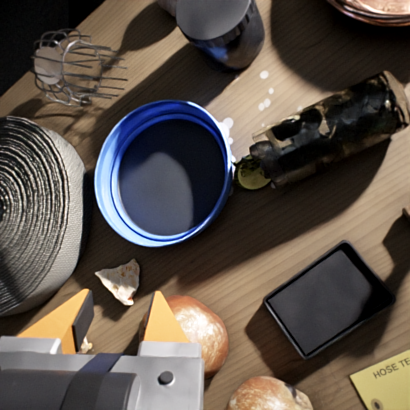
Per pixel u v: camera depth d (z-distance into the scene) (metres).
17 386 0.137
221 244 0.449
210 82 0.486
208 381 0.430
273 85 0.455
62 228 0.479
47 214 0.491
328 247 0.406
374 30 0.423
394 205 0.389
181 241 0.433
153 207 0.483
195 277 0.454
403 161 0.392
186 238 0.429
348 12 0.397
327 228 0.409
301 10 0.457
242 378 0.417
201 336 0.392
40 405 0.131
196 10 0.417
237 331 0.427
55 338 0.190
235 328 0.428
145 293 0.474
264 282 0.424
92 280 0.505
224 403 0.420
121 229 0.476
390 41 0.415
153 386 0.157
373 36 0.422
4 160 0.533
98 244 0.510
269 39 0.466
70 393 0.133
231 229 0.447
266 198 0.438
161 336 0.199
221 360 0.401
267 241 0.430
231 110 0.470
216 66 0.465
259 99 0.459
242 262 0.437
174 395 0.153
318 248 0.409
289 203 0.428
